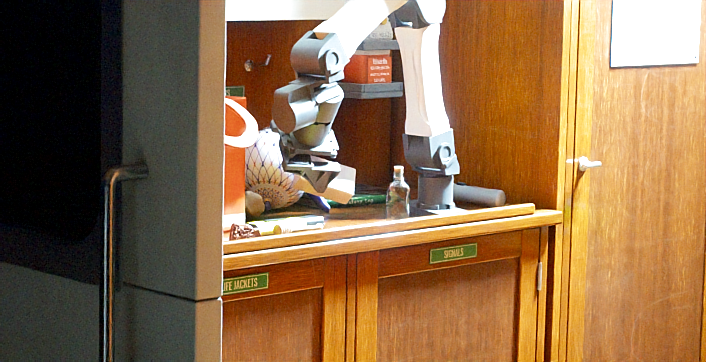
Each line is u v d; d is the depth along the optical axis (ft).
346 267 9.589
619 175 11.185
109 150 5.981
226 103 9.237
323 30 9.699
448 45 11.312
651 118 11.356
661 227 11.550
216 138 5.700
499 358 10.559
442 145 10.281
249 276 9.094
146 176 5.845
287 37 11.017
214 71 5.666
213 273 5.749
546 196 10.805
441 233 9.971
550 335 10.855
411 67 10.204
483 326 10.430
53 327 6.311
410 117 10.312
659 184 11.487
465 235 10.113
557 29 10.657
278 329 9.303
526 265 10.614
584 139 10.874
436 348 10.166
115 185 5.764
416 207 10.461
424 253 9.989
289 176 10.255
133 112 5.884
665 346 11.717
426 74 10.205
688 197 11.725
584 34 10.771
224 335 9.049
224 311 9.032
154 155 5.816
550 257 10.814
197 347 5.734
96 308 6.111
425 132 10.258
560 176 10.750
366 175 11.615
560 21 10.636
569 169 10.803
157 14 5.755
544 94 10.764
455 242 10.159
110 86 5.953
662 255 11.589
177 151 5.726
